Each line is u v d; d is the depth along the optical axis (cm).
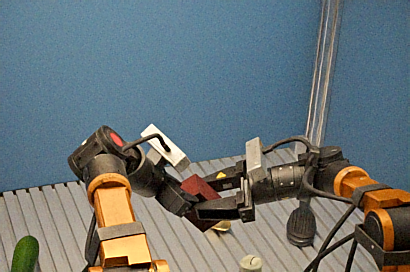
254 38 190.6
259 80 197.0
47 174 188.3
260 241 175.0
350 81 192.1
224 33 187.0
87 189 105.5
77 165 111.3
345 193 120.0
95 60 178.5
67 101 181.0
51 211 180.7
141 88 186.2
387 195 109.9
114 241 95.4
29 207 181.5
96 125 186.7
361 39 184.9
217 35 186.6
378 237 105.0
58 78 177.4
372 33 180.2
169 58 185.0
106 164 106.5
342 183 121.3
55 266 164.2
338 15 191.1
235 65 192.4
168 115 192.5
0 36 167.9
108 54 179.0
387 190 112.8
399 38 170.6
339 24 192.5
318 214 184.9
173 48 184.1
